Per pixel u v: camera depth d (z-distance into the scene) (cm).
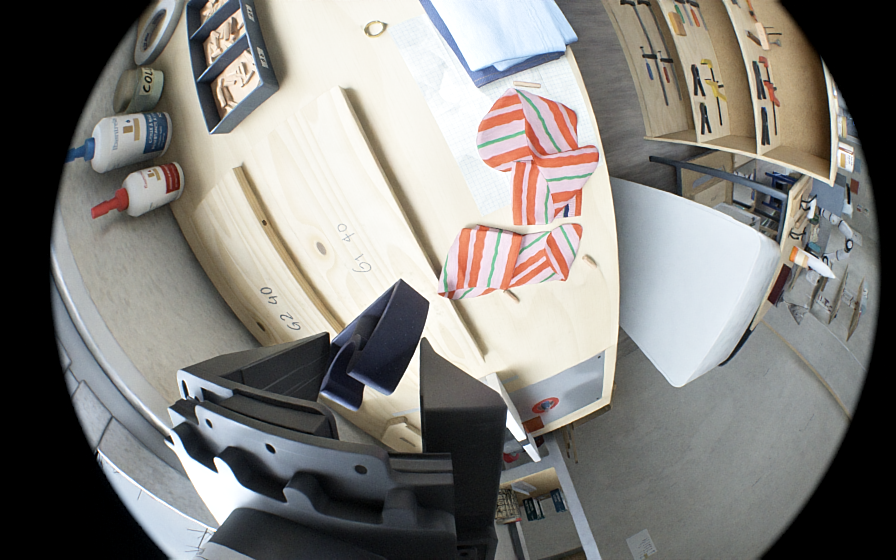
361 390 12.1
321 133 18.7
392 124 21.1
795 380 56.9
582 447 137.3
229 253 21.9
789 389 58.0
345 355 12.3
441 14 14.3
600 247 31.1
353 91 18.7
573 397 49.3
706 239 46.1
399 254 25.8
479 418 5.3
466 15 14.1
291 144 18.5
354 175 21.3
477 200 26.1
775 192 36.9
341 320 30.8
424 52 17.9
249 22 9.5
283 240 24.5
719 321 41.0
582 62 78.8
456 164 24.0
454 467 5.1
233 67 12.6
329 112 17.9
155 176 11.7
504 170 24.7
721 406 98.1
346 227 23.5
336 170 20.7
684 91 76.2
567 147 24.1
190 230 20.5
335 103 17.6
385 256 25.7
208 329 22.5
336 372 11.6
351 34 15.5
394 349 10.7
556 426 56.2
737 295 36.0
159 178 12.4
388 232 24.5
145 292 12.8
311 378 9.6
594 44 73.7
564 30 16.0
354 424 45.4
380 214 23.5
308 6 12.1
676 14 34.4
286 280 25.0
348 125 18.9
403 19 15.6
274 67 15.1
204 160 17.3
